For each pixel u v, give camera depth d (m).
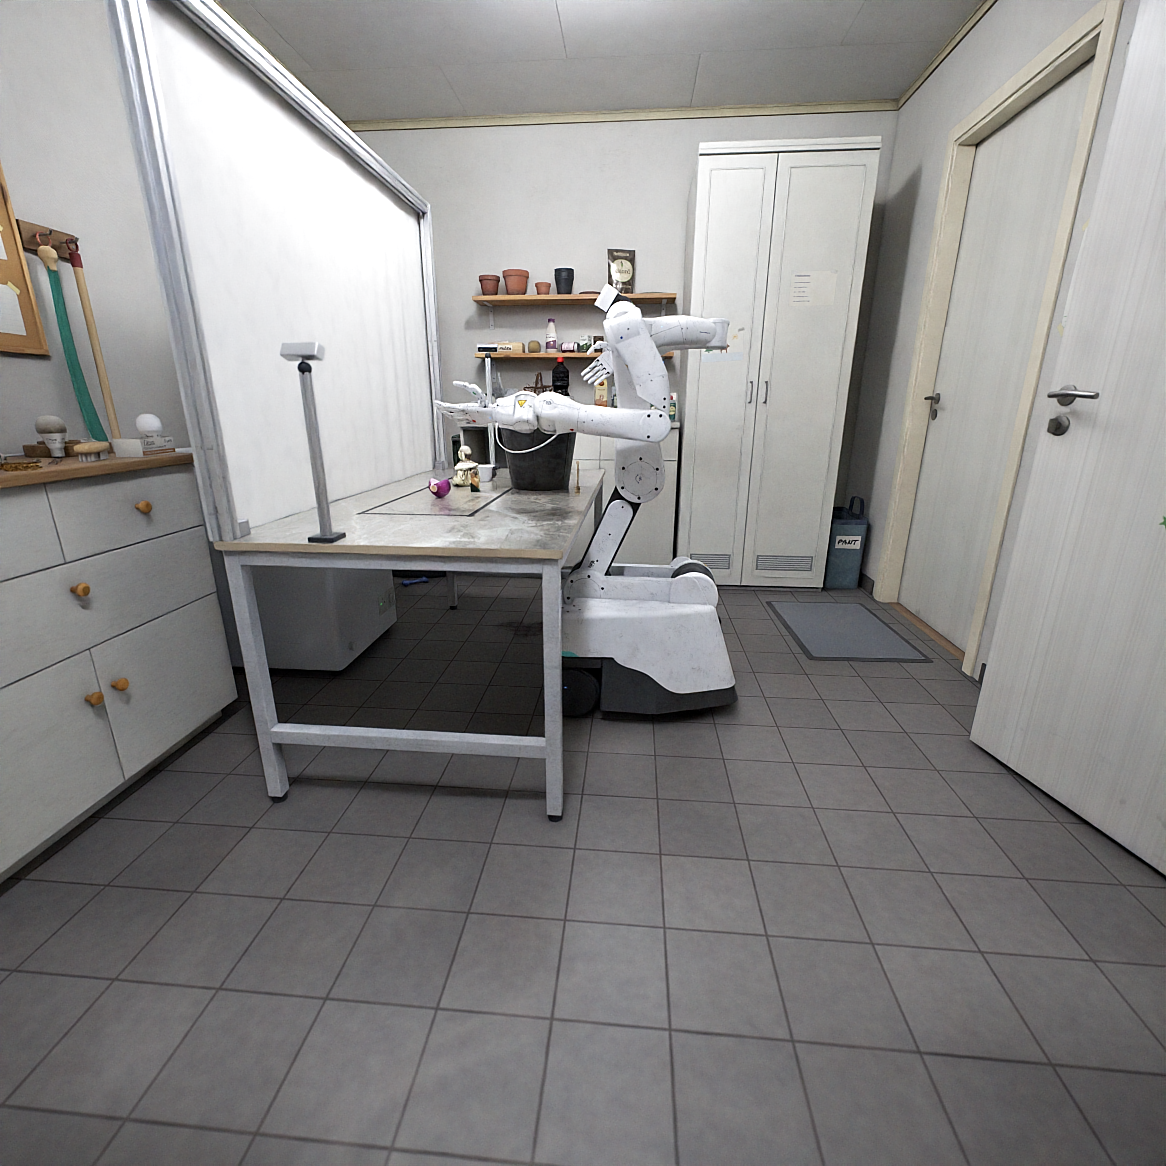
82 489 1.365
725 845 1.388
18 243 1.576
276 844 1.389
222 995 1.036
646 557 3.342
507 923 1.179
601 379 2.264
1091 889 1.265
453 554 1.266
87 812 1.477
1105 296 1.347
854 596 3.170
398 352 2.294
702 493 3.127
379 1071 0.919
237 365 1.383
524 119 3.183
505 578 3.484
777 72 2.772
